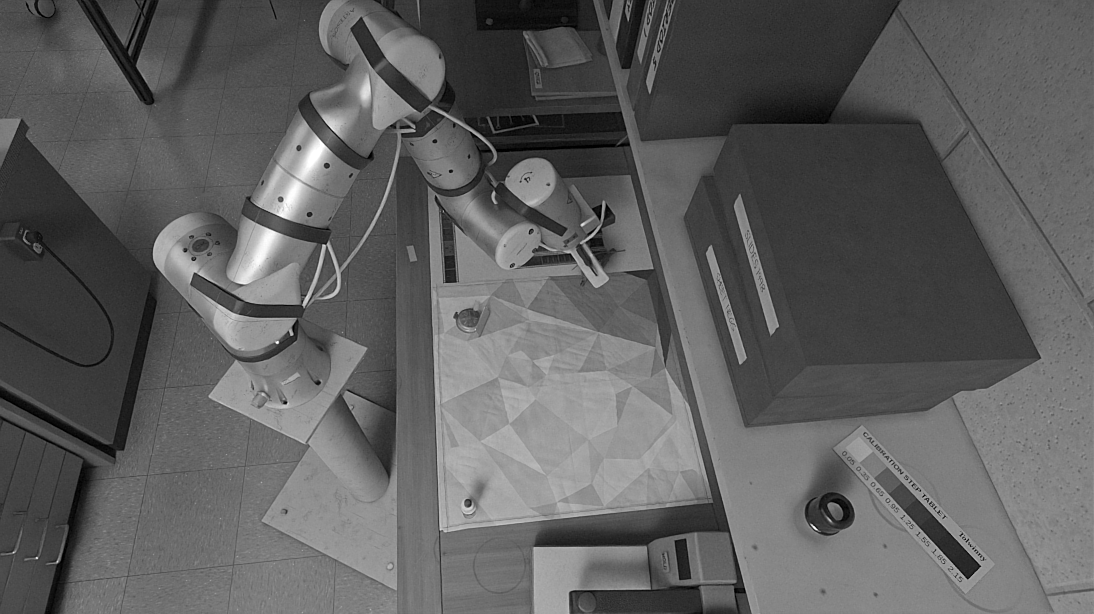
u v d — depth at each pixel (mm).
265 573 1846
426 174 1023
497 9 1601
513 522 1089
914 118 673
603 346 1274
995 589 553
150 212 2486
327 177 793
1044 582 555
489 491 1114
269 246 810
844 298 521
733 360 632
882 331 506
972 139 599
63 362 1739
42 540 1634
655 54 727
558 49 1539
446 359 1241
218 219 902
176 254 850
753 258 578
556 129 1616
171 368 2157
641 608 901
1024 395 562
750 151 602
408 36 742
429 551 1059
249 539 1891
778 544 563
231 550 1873
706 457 1167
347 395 2127
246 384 1200
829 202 574
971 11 589
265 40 3042
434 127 924
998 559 566
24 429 1658
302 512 1926
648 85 761
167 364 2163
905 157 608
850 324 508
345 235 2479
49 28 3005
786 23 680
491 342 1265
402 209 1426
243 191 2564
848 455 607
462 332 1273
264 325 859
